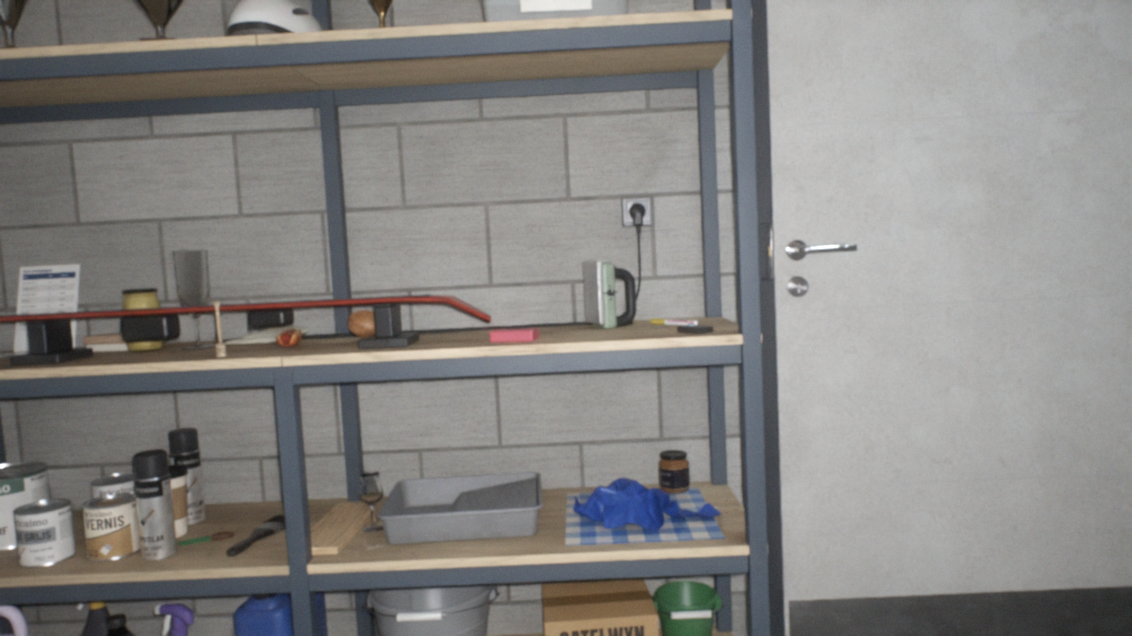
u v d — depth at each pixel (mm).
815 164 1972
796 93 1959
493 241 1964
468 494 1885
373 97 1910
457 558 1569
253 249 1973
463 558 1569
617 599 1790
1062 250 1982
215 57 1500
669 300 1970
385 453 2010
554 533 1683
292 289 1980
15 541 1764
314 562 1586
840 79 1955
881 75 1953
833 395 2018
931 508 2038
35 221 1974
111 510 1652
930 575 2052
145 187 1964
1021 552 2044
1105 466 2024
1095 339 1998
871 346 2007
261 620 1752
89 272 1983
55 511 1650
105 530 1650
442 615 1634
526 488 1841
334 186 1920
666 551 1562
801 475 2035
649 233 1957
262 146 1952
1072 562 2045
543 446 2003
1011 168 1967
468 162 1949
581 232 1959
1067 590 2049
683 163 1943
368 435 2007
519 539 1657
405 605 1863
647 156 1943
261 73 1714
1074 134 1959
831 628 2065
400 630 1663
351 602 2042
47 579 1583
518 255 1966
